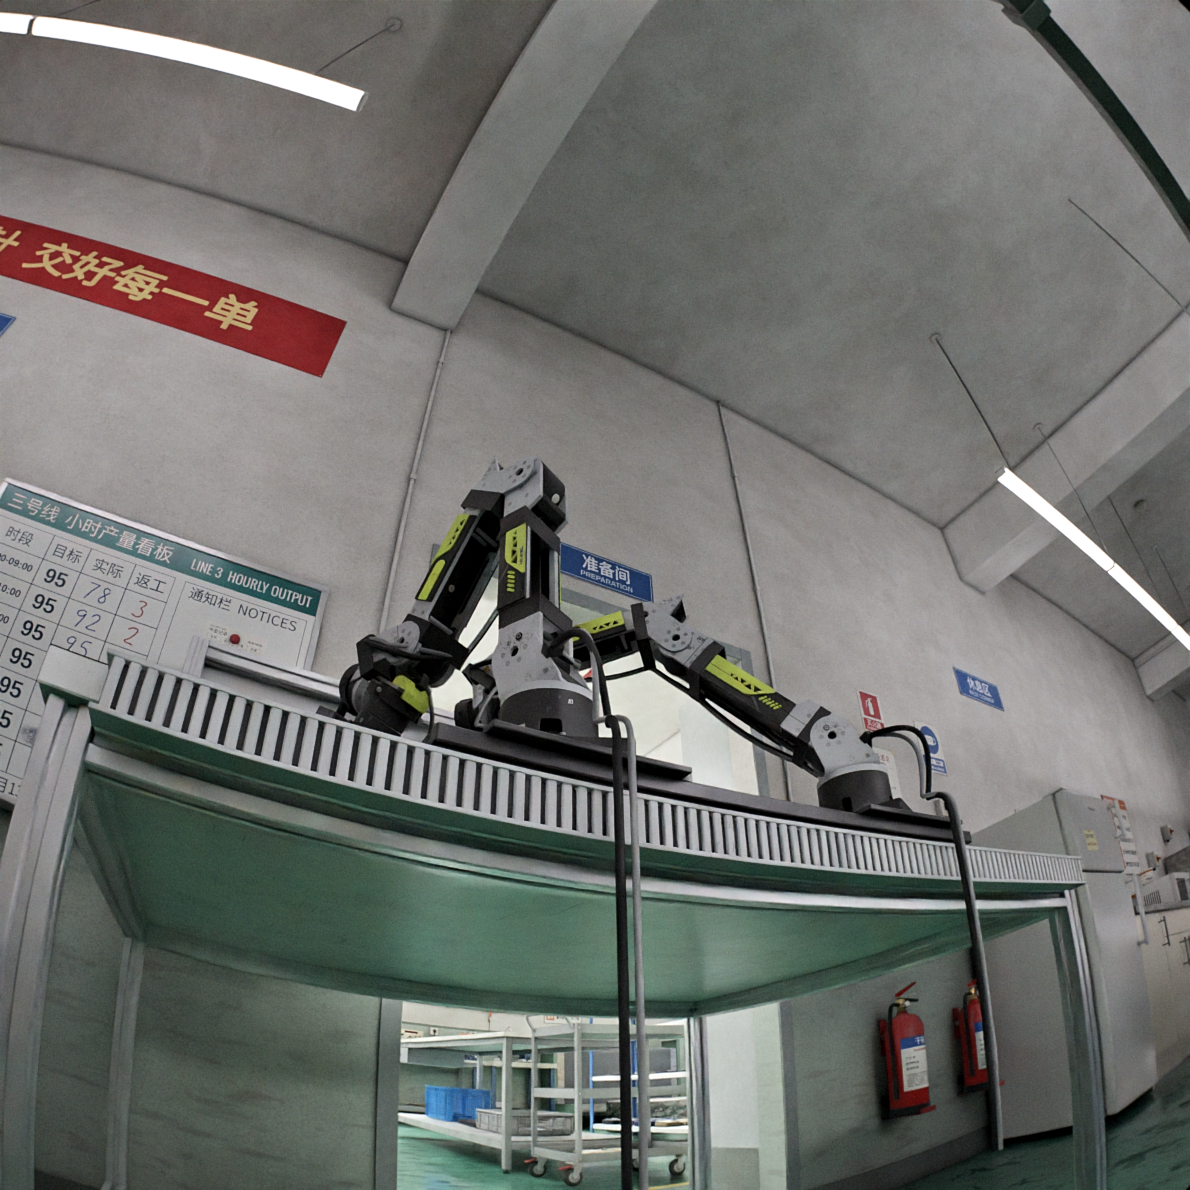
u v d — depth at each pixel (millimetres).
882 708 3189
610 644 1125
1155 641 5980
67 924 1215
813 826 629
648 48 2406
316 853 616
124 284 2258
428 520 2433
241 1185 1077
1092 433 3696
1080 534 2999
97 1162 928
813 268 3254
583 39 2046
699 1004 1518
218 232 2690
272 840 595
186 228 2602
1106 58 2052
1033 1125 1915
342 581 2129
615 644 1122
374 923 844
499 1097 7058
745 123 2673
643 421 3443
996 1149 478
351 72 2421
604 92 2577
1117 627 5750
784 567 3376
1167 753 5601
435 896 716
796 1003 2082
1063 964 824
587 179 2918
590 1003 1426
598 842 519
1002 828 2693
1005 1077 2147
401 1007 1532
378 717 824
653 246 3196
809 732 905
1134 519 4582
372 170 2822
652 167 2868
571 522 2788
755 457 3820
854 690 3146
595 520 2865
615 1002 1454
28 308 1958
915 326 3478
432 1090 4643
